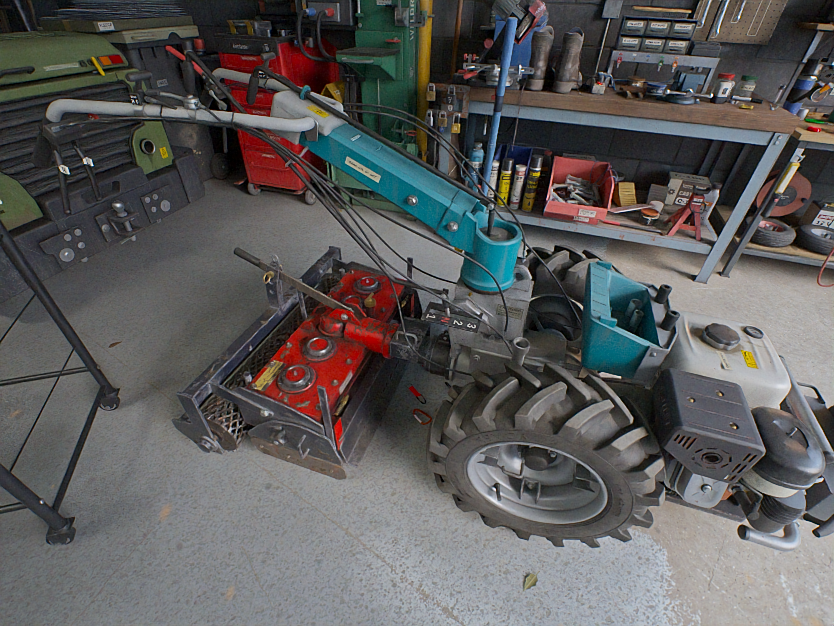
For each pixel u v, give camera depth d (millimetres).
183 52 2637
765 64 2146
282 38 2244
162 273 2154
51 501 1184
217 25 2988
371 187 993
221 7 2896
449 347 1274
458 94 2048
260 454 1329
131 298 1974
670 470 967
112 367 1613
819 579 1069
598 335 931
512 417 848
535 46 1837
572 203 2225
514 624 982
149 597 1004
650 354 906
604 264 1091
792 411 1131
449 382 1598
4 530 1115
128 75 809
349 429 1273
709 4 2064
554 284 1286
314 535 1134
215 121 882
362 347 1340
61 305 1917
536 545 1127
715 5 2059
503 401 873
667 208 2463
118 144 2011
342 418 1266
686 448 814
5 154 1567
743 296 2122
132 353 1678
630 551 1119
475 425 896
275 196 2994
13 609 972
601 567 1086
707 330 1003
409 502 1216
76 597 998
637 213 2391
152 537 1116
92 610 978
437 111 2123
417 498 1226
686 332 1029
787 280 2259
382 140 959
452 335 1128
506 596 1028
